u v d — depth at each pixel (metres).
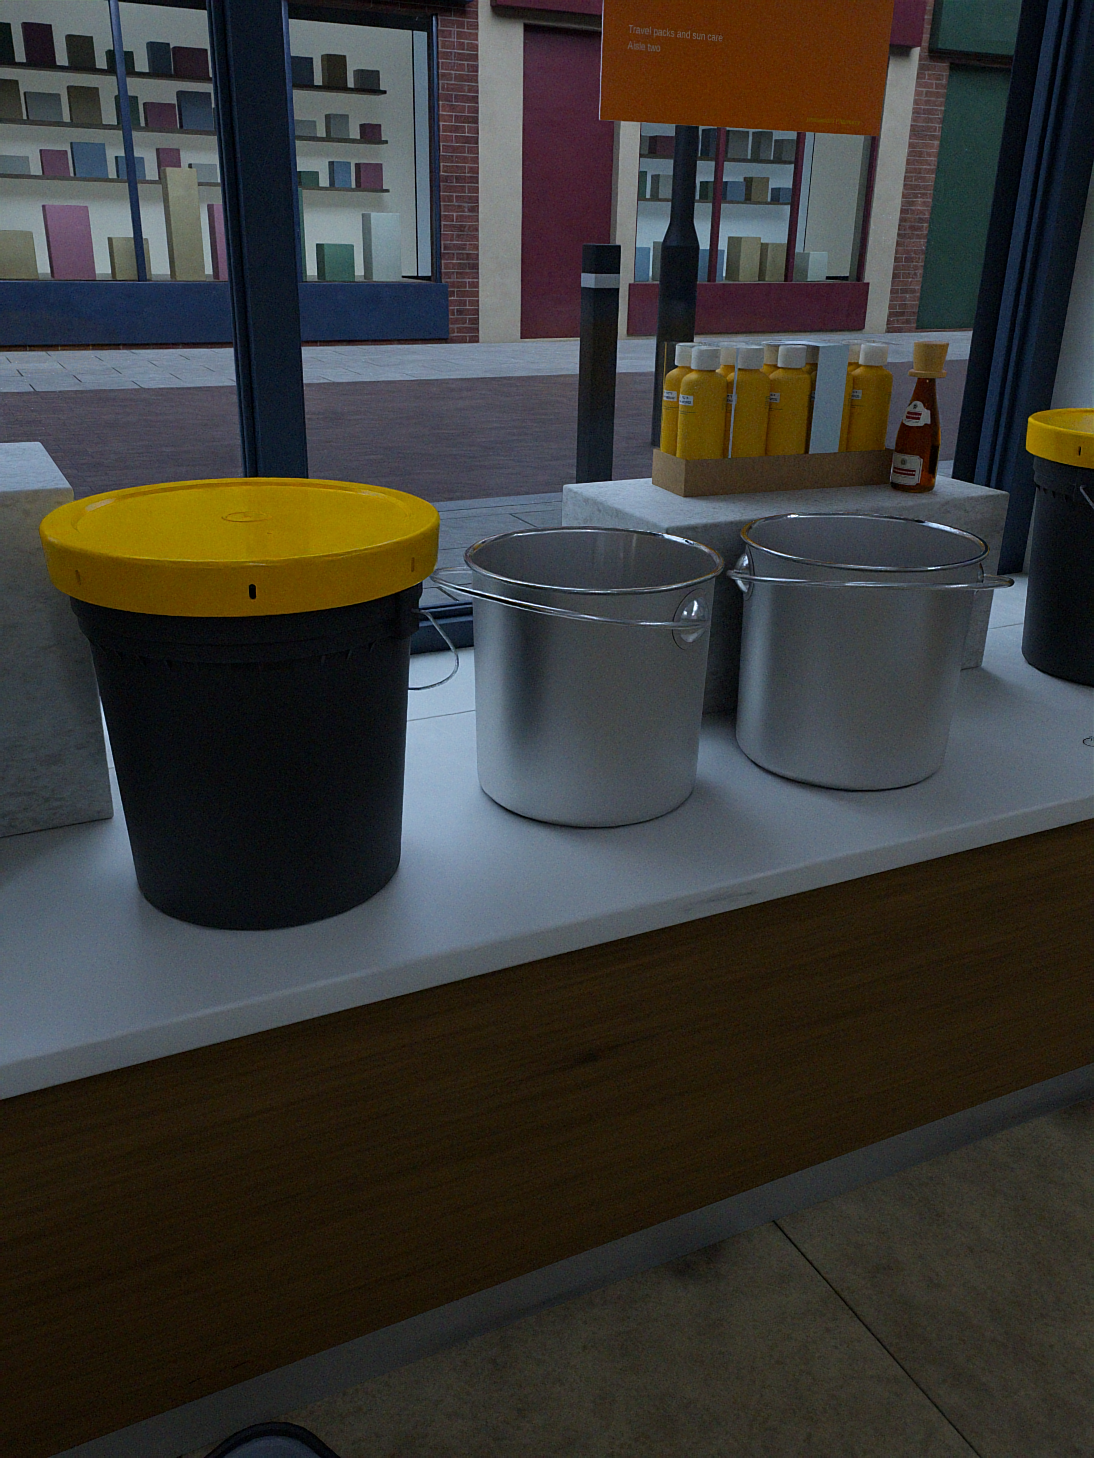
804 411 1.438
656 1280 1.237
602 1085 1.074
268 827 0.904
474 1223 1.062
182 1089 0.885
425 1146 1.007
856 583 1.082
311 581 0.819
